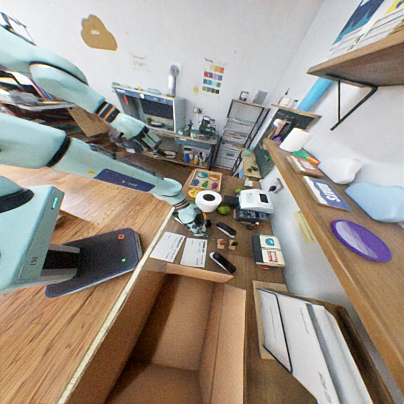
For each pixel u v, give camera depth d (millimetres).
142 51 1423
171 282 433
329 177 413
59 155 164
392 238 239
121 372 259
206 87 1631
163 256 494
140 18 1230
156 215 1560
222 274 305
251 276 498
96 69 1616
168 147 2433
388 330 127
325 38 827
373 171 359
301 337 270
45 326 785
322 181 366
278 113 1157
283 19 1135
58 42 1447
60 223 1277
